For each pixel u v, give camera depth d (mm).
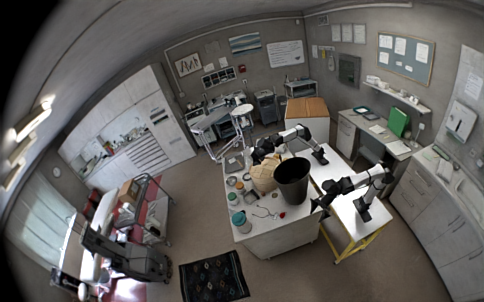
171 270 1625
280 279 1478
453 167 954
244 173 1468
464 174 886
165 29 1160
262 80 3148
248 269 1595
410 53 984
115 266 1010
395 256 1363
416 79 1109
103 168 2342
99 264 1052
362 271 1365
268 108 3188
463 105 663
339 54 2062
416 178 1231
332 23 1751
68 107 882
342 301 1204
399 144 1495
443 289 862
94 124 1680
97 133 1844
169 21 970
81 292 720
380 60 1437
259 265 1614
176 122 2593
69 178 1674
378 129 1730
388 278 1228
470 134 727
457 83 654
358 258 1471
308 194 1204
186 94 2768
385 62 1384
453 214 825
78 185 1979
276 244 1344
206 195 2437
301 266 1542
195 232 2000
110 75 1477
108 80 1614
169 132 2662
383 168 737
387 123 1713
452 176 920
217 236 1925
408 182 1358
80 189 2034
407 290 1061
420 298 935
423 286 1010
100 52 557
